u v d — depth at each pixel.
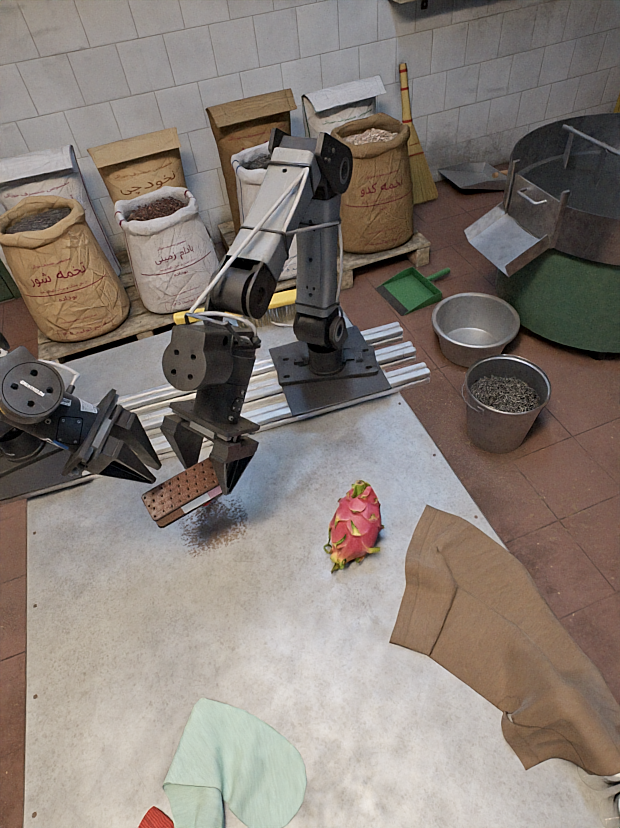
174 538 0.847
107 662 0.727
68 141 2.378
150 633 0.748
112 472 0.678
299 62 2.497
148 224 2.057
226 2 2.242
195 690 0.693
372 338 1.079
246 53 2.394
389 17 2.505
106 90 2.300
